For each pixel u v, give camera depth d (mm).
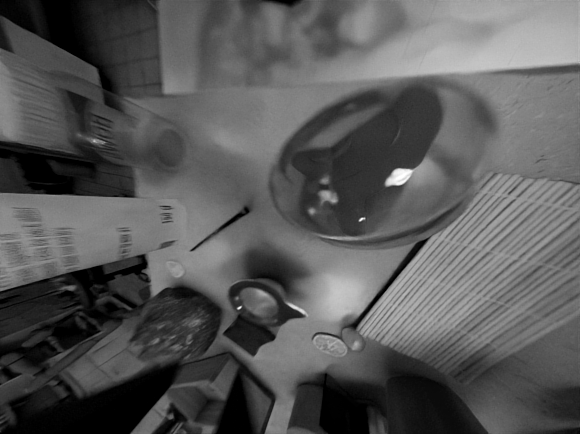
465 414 134
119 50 1142
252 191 175
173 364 60
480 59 128
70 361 1038
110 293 2755
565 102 85
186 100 172
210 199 202
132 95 1223
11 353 963
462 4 123
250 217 187
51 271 144
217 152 177
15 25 880
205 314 233
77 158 1598
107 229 156
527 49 118
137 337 220
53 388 1686
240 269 219
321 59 165
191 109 173
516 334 116
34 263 132
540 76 86
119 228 164
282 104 138
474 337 127
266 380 279
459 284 121
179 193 220
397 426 136
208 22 196
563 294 102
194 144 185
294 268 185
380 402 196
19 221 115
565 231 95
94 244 155
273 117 144
